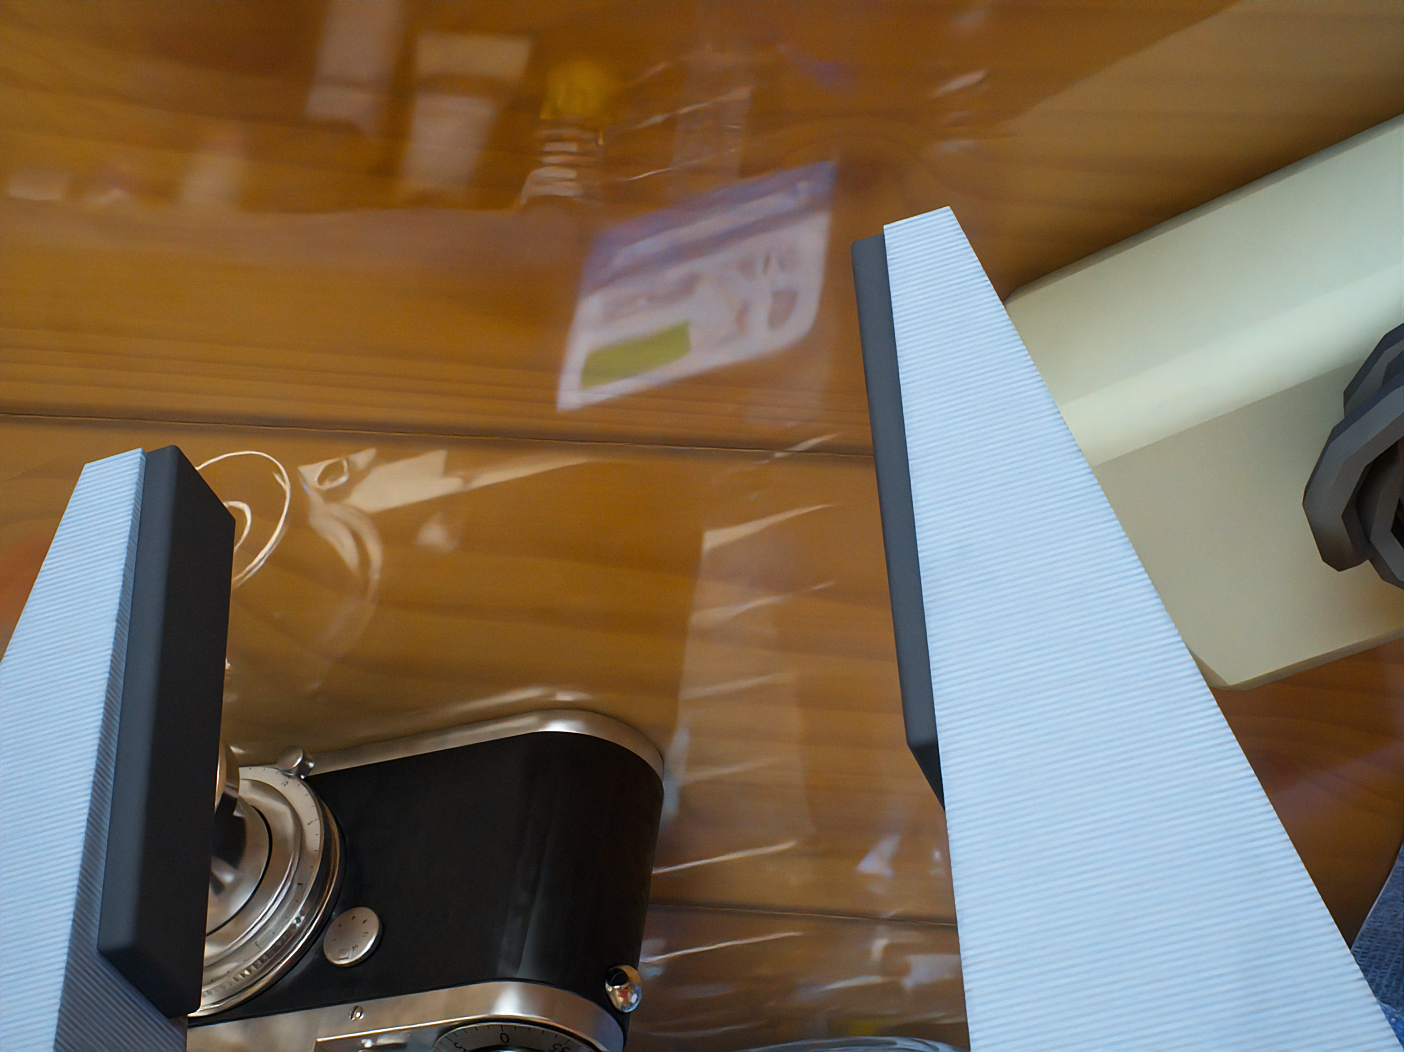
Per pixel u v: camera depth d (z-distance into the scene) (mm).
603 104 371
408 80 372
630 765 476
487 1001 446
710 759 487
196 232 399
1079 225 378
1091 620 127
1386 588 374
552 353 410
